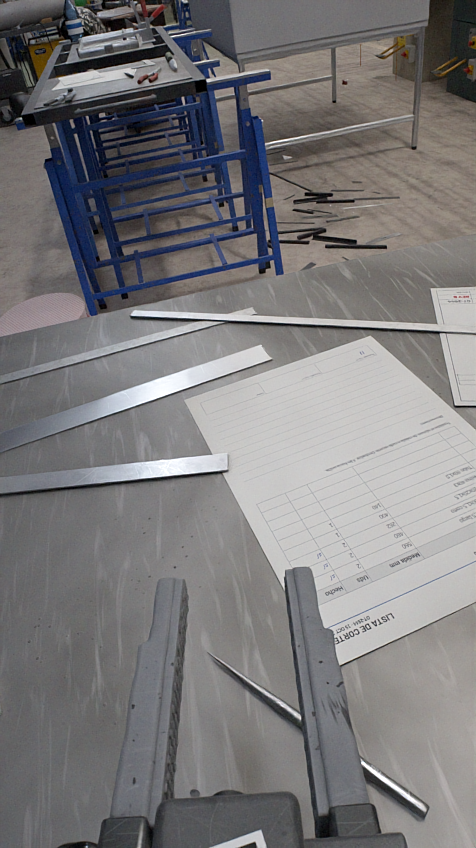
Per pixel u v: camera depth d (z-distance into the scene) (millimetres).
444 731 307
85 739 329
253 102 5281
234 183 3671
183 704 337
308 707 174
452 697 320
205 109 2833
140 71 2025
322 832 149
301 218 3108
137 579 408
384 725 314
